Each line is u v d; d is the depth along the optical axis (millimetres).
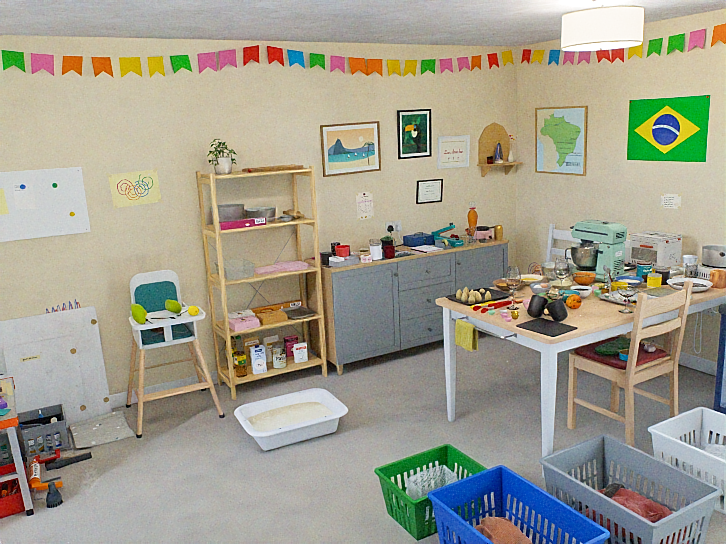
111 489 3248
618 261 3853
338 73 4614
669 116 4280
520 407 3949
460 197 5360
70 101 3788
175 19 3345
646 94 4407
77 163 3865
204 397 4325
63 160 3824
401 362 4788
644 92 4418
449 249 4828
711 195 4114
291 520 2920
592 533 2360
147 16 3223
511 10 3567
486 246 5000
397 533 2791
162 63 3986
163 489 3226
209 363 4506
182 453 3581
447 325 3662
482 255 5000
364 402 4127
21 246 3791
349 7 3244
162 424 3952
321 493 3124
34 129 3720
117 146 3960
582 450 2938
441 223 5308
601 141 4791
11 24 3260
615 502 2482
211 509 3035
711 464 2805
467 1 3235
